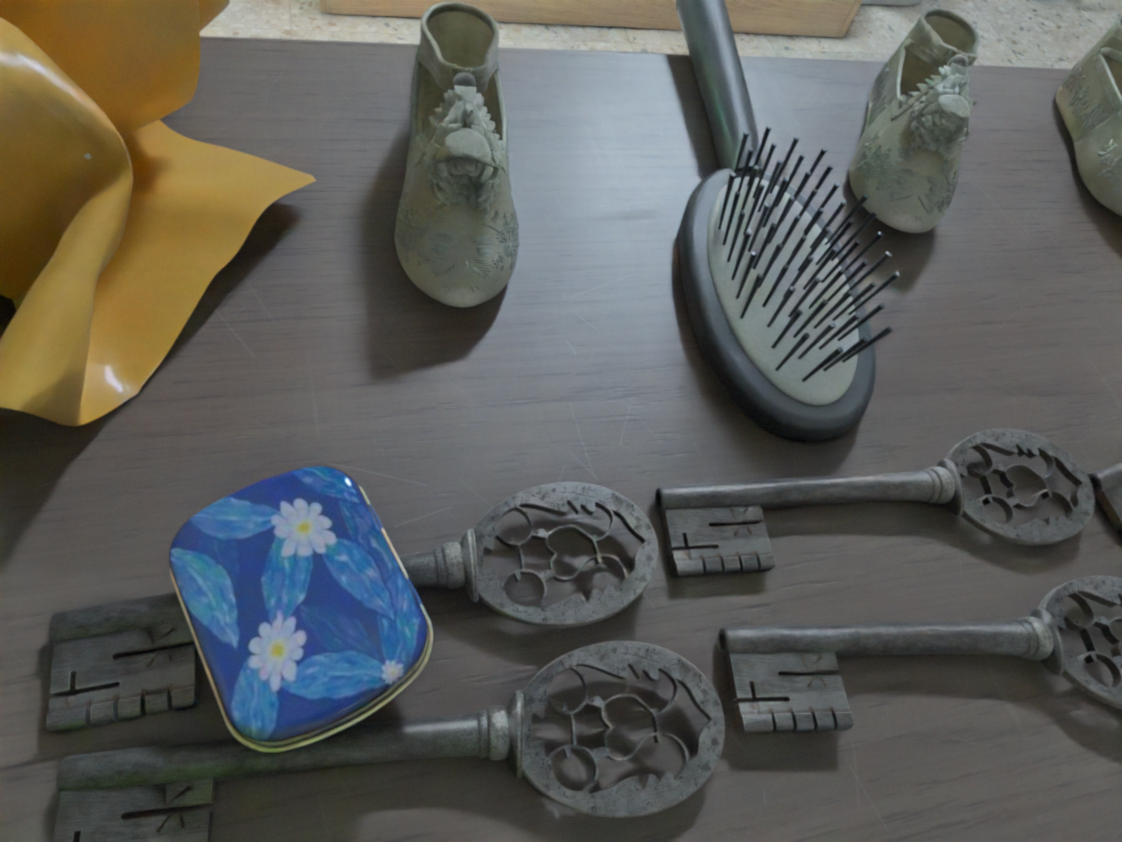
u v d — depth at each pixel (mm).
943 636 208
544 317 253
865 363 252
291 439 214
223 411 215
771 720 189
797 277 244
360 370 230
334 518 177
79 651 172
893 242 306
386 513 208
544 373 241
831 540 229
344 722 162
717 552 214
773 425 239
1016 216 330
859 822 188
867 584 223
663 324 261
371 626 165
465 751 173
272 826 166
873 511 237
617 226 282
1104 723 214
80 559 187
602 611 196
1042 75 399
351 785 172
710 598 212
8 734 166
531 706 180
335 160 274
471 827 172
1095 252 327
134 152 256
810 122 339
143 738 170
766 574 219
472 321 247
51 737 167
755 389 239
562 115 310
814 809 188
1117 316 307
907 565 229
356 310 241
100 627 173
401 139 286
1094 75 359
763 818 184
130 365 215
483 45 276
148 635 176
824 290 244
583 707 190
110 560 188
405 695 184
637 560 205
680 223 289
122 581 186
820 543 227
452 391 232
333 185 267
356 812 170
